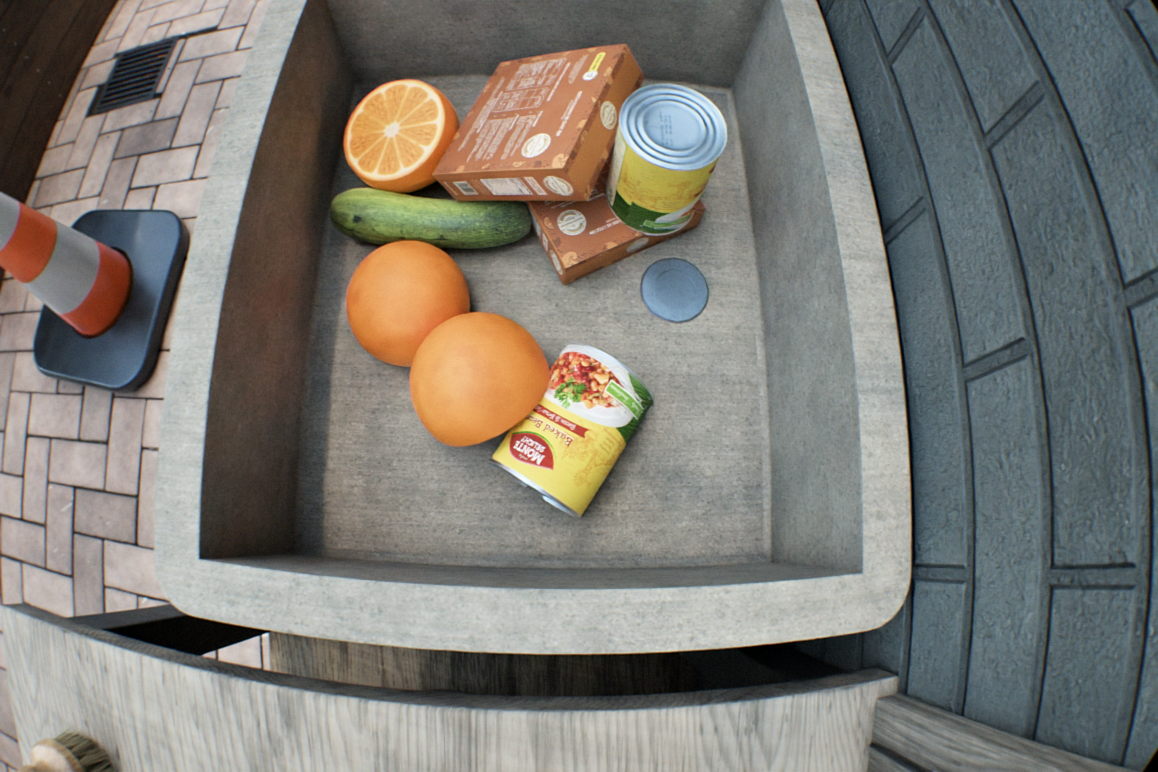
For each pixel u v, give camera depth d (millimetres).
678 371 504
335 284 512
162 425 321
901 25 317
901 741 274
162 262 1137
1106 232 175
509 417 411
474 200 486
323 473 476
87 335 1096
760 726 313
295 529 461
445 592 308
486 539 470
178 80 1314
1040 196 217
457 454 484
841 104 388
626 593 311
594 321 512
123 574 1032
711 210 539
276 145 398
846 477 350
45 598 1000
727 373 505
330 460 479
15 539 1025
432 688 803
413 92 471
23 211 778
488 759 305
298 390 477
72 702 291
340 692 316
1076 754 151
